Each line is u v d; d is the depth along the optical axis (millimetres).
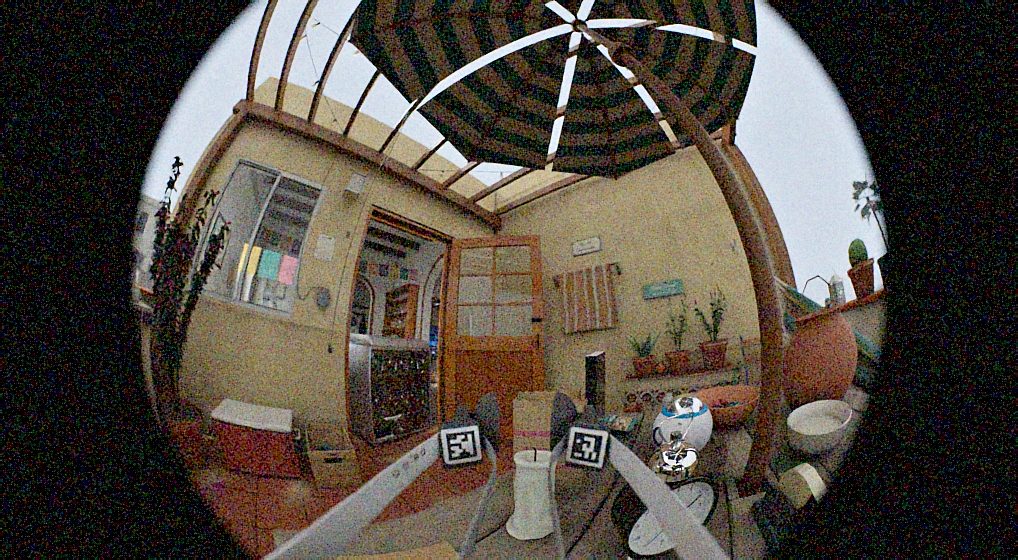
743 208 167
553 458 71
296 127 919
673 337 1242
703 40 265
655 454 125
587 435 79
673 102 242
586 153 1167
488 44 591
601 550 90
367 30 343
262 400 668
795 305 403
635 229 1745
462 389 1880
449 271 2204
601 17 428
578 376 1808
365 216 1595
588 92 842
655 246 1601
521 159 1214
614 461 65
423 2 310
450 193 2259
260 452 368
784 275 709
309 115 960
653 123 859
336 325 1289
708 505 67
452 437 82
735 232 1120
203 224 263
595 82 788
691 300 1328
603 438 74
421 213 2076
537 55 682
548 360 2040
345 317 1359
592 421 84
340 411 1132
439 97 784
